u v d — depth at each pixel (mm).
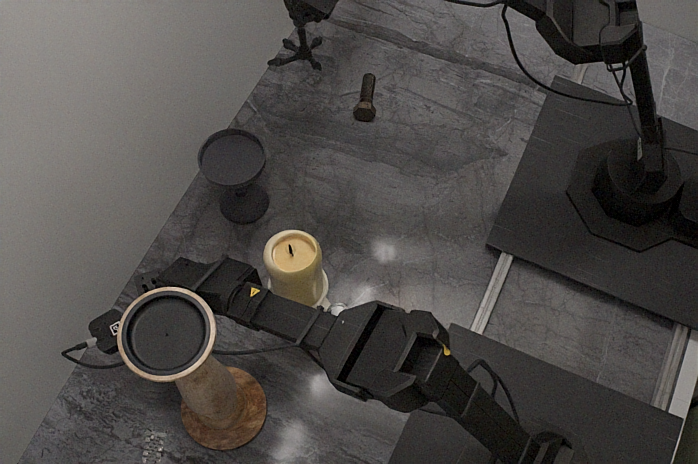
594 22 842
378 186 1222
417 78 1324
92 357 1091
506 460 790
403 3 1409
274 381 1074
